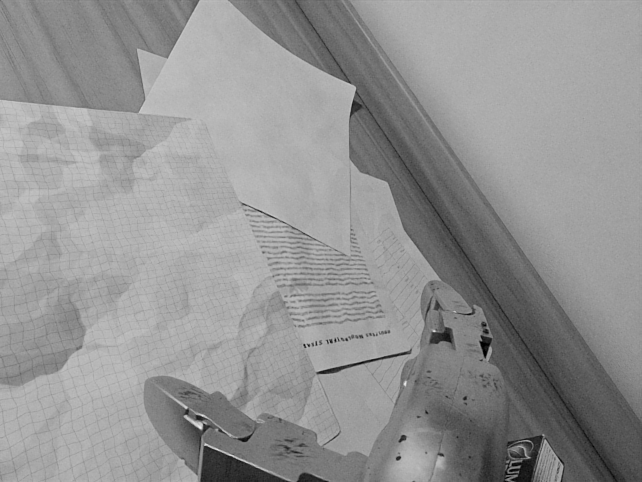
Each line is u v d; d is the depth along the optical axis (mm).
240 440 141
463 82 538
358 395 318
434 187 553
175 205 299
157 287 260
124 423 213
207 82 391
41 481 183
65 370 209
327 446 280
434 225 540
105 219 261
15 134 252
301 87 499
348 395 312
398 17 569
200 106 368
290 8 592
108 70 324
